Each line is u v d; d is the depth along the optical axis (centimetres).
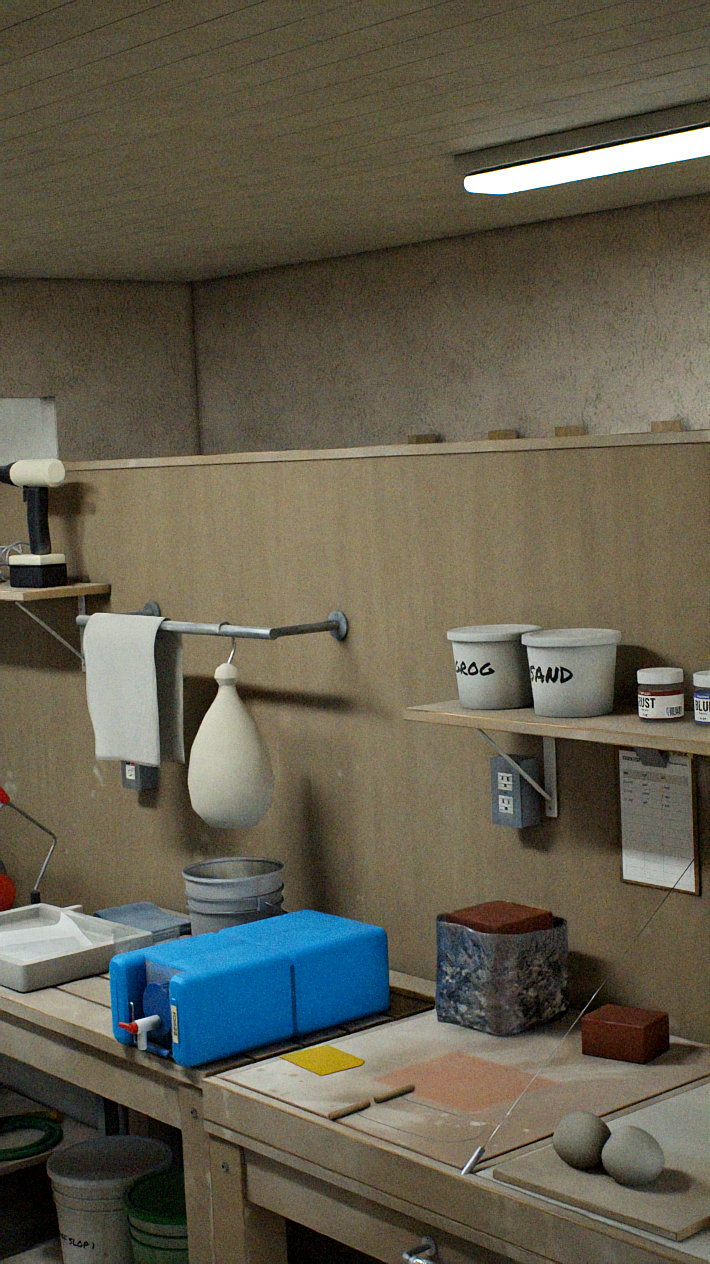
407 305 697.5
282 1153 273.1
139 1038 303.3
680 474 287.0
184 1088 301.5
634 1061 284.5
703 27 349.7
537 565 312.2
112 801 420.7
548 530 309.5
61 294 759.7
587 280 628.2
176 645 371.6
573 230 630.8
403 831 344.9
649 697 278.5
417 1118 265.5
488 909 309.8
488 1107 268.6
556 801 313.5
